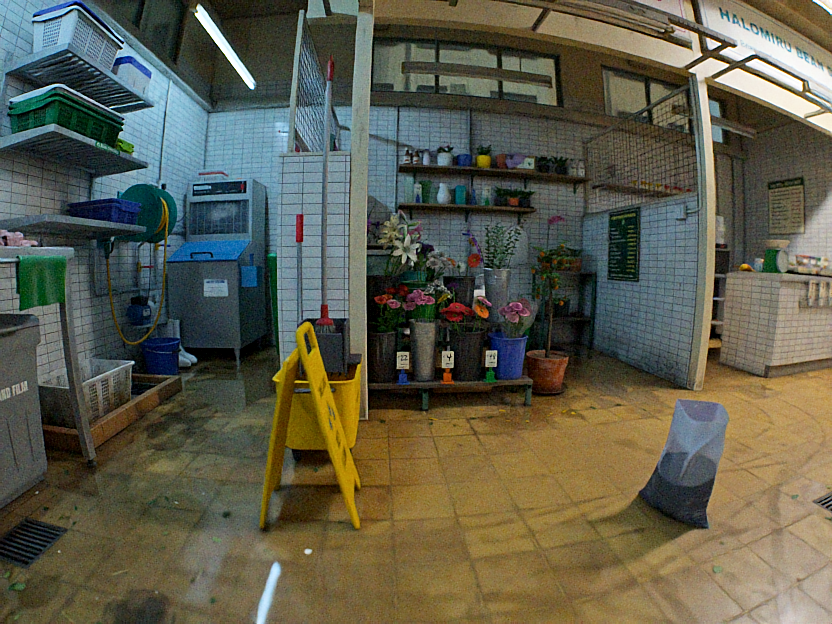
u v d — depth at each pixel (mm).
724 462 1257
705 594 655
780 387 2057
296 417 1324
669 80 3625
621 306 3051
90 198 1746
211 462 1333
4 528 681
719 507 982
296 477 1295
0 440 786
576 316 3543
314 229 1731
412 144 3457
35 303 847
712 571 722
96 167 1682
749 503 963
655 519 990
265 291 3477
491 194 3584
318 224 1730
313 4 1678
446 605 742
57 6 985
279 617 672
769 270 2347
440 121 3455
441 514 1112
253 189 2984
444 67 2751
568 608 704
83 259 1741
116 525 861
